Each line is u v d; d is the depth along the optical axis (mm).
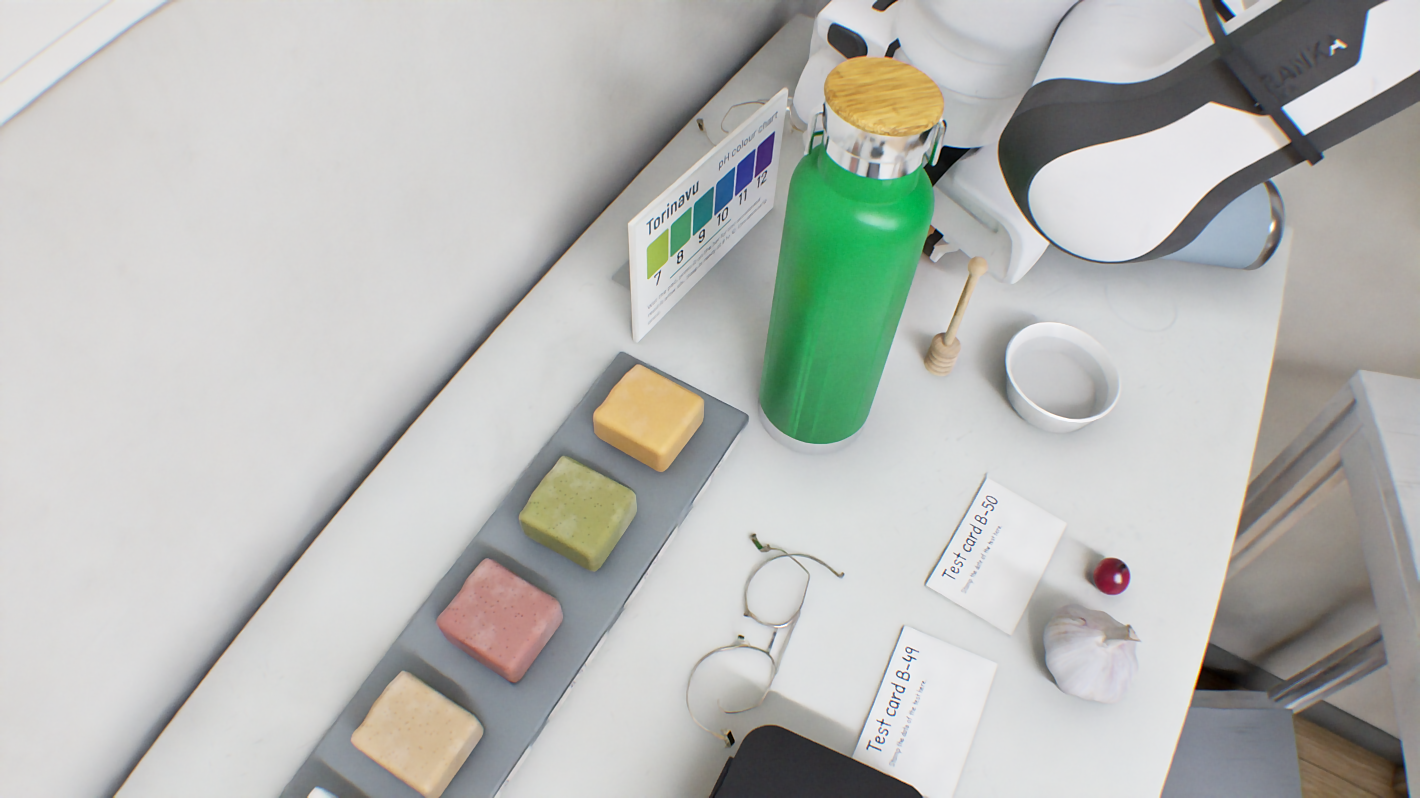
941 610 538
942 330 654
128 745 463
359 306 506
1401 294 764
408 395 596
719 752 487
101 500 381
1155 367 647
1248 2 661
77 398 346
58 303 317
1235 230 648
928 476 588
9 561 340
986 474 591
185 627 476
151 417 392
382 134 456
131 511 403
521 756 473
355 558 538
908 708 503
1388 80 272
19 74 255
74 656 398
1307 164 734
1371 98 281
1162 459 603
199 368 409
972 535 564
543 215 650
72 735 415
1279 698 1213
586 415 590
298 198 422
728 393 616
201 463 438
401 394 588
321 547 540
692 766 482
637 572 533
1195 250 663
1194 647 528
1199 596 547
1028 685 513
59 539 364
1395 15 252
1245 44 293
